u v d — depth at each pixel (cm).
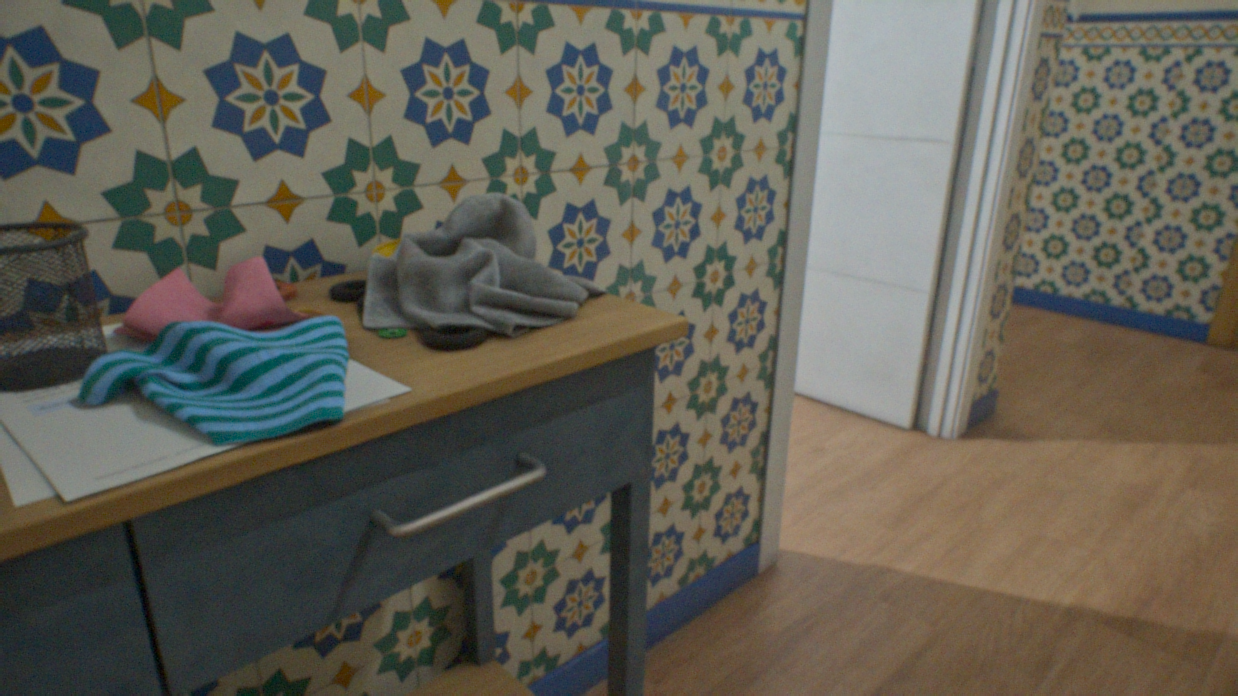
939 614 157.3
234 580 49.6
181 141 72.8
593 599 133.1
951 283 219.5
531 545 119.2
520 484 59.8
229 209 77.2
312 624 54.4
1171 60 299.0
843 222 233.2
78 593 43.5
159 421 50.3
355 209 86.1
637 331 68.8
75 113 66.7
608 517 130.2
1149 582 167.9
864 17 214.5
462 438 59.3
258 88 76.2
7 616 41.4
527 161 100.3
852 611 157.8
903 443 227.4
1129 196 318.8
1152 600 162.3
